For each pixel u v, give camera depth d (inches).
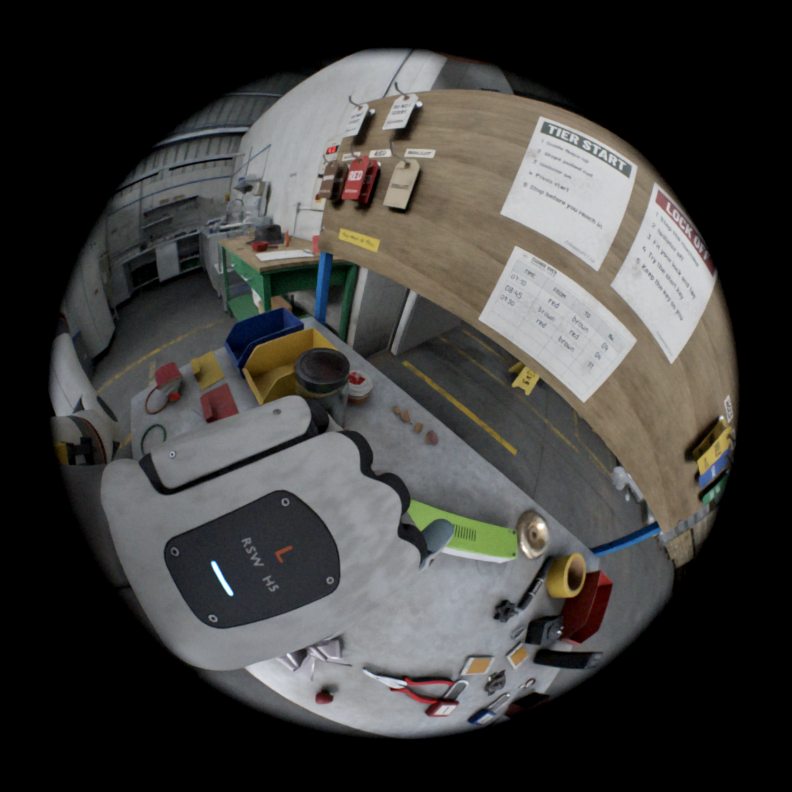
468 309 10.94
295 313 63.16
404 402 17.50
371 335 61.14
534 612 6.51
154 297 60.37
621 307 4.98
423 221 9.57
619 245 3.53
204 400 10.57
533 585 8.07
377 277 45.07
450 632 5.96
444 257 10.17
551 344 8.59
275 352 14.54
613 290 4.95
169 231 53.34
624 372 5.99
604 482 61.51
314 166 31.21
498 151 4.35
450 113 3.45
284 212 48.31
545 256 6.67
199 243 79.69
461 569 9.17
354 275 42.34
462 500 12.64
